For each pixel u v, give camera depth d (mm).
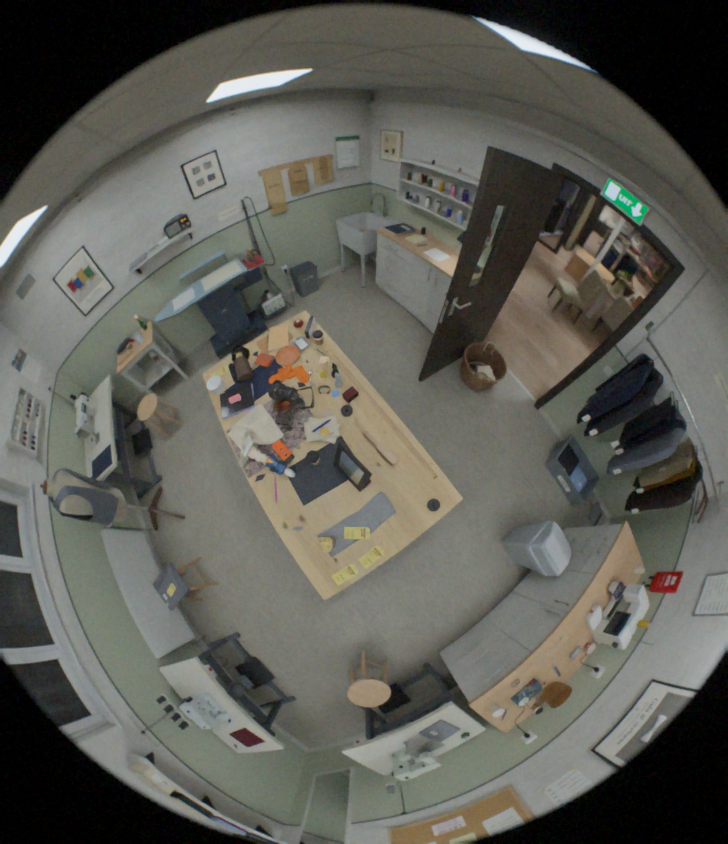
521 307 2932
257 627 1651
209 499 2067
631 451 1123
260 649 1564
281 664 1514
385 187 1996
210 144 823
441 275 1927
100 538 1205
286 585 1813
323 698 1374
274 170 1403
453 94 532
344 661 1550
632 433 1056
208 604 1697
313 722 1228
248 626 1648
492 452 2198
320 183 1817
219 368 1504
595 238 5278
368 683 1137
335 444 1310
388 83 555
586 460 1935
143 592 1262
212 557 1872
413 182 1566
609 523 1769
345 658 1563
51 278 618
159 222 1188
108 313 1446
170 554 1848
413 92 672
